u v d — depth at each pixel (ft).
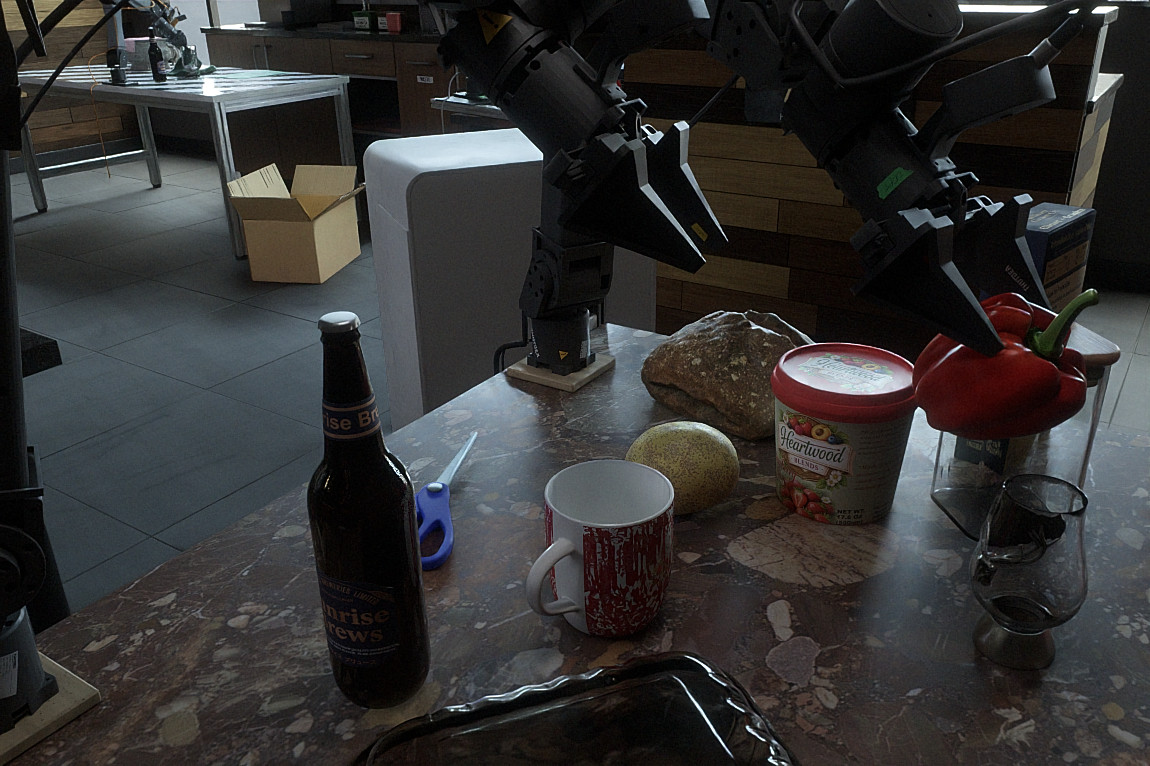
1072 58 7.170
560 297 3.062
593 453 2.803
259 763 1.743
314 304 12.243
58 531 7.446
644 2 1.692
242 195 12.918
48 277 13.506
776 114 8.563
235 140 18.084
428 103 15.131
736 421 2.821
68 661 2.007
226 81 14.564
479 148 6.379
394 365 6.967
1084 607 2.111
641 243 1.809
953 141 1.876
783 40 1.896
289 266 12.944
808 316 9.127
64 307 12.312
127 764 1.746
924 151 1.845
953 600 2.142
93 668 1.986
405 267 6.019
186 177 19.619
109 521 7.565
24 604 1.715
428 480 2.675
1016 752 1.735
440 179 5.775
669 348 3.010
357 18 16.080
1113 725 1.791
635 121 1.835
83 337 11.310
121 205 17.447
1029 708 1.834
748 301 9.431
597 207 1.808
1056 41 1.670
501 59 1.811
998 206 2.028
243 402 9.572
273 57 16.719
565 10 1.824
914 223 1.689
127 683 1.943
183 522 7.535
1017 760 1.718
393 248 6.256
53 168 17.024
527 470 2.717
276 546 2.388
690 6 1.687
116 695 1.912
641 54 9.135
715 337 2.926
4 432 1.611
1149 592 2.156
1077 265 2.578
